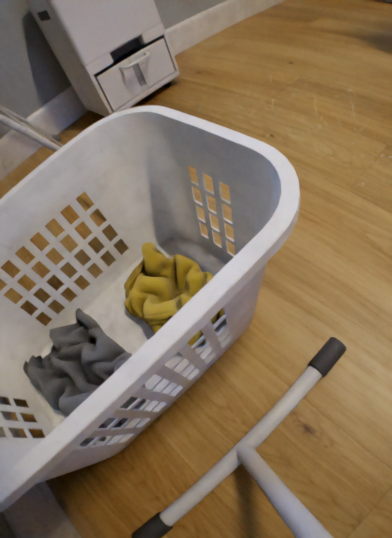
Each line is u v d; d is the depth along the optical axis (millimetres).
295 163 695
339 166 659
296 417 432
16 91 905
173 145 475
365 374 436
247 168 380
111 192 551
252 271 280
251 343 511
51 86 977
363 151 665
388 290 491
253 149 351
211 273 596
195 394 490
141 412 388
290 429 426
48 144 491
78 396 452
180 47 1198
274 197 347
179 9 1096
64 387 494
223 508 387
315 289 530
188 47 1222
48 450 229
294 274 555
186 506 379
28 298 536
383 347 448
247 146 356
